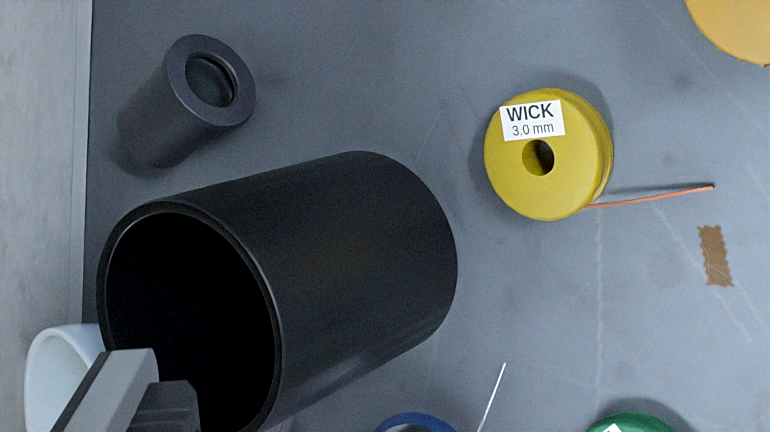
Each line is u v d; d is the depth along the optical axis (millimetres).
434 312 435
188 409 158
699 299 390
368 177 425
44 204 524
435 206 435
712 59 371
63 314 551
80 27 516
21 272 524
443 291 434
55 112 514
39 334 517
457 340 448
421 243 422
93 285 558
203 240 434
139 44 509
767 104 364
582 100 395
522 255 424
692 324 393
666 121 383
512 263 427
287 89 468
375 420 478
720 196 378
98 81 528
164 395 163
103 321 407
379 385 473
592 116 393
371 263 399
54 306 546
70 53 512
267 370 437
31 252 526
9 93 492
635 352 407
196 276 437
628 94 389
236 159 491
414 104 436
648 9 379
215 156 497
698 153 379
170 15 495
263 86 475
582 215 407
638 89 386
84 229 552
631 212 397
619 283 405
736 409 390
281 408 374
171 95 450
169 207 378
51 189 525
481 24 414
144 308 419
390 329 411
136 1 504
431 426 459
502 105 403
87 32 520
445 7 420
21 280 526
